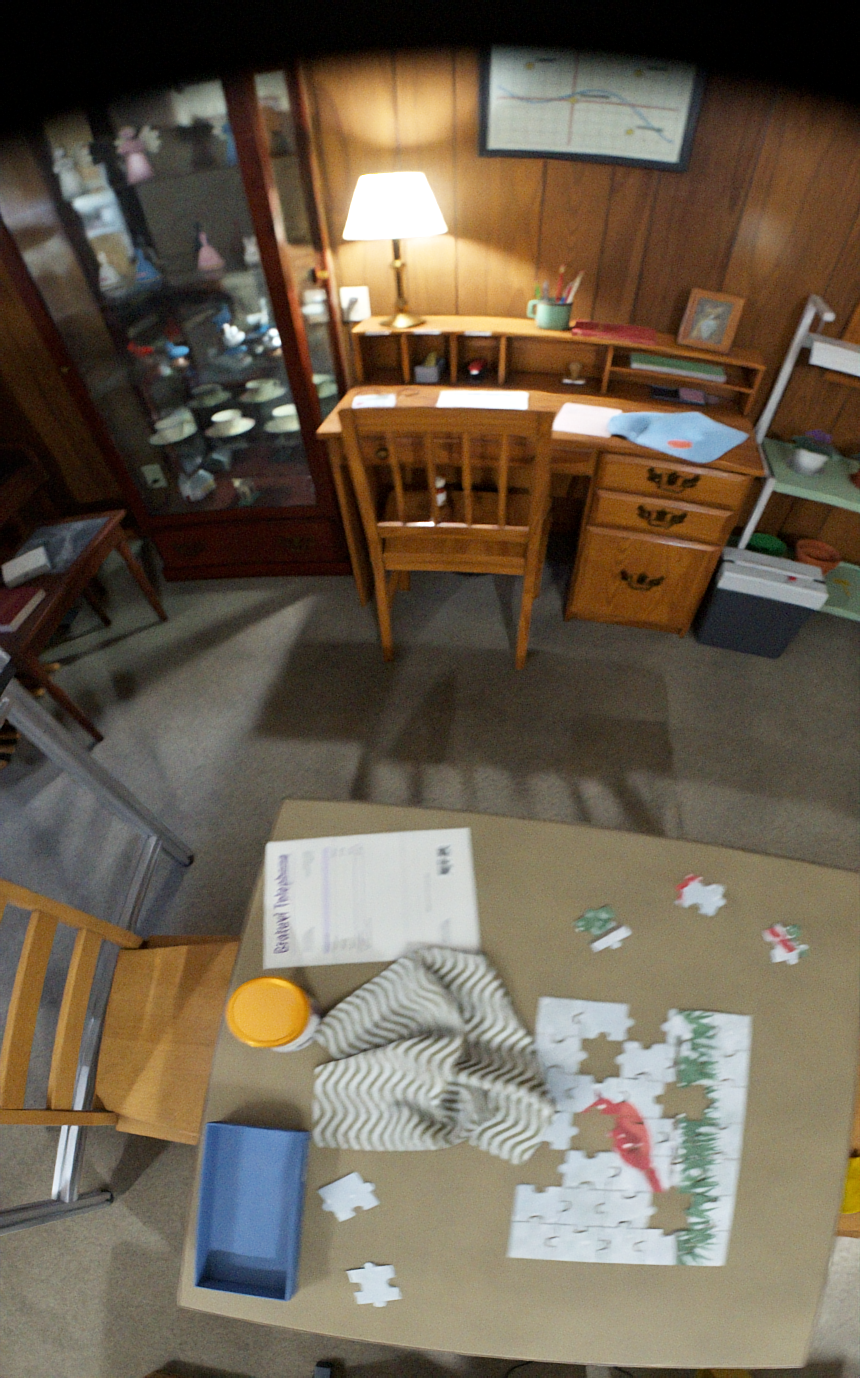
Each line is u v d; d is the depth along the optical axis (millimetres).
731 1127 833
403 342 984
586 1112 837
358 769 1700
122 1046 1114
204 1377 1412
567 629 1802
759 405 1164
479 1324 790
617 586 1586
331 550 1718
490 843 906
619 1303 795
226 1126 832
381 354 1098
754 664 1786
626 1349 782
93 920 1015
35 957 894
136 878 1412
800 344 858
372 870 898
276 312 798
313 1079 847
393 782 1692
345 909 887
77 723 1748
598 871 899
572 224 665
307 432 1204
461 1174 826
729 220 588
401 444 1114
